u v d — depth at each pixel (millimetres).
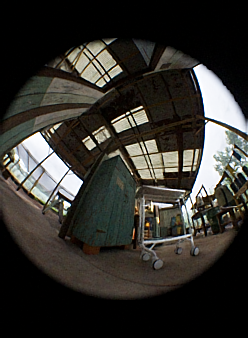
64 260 184
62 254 240
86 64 908
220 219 564
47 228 566
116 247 1029
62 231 611
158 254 615
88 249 472
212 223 697
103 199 935
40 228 414
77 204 1003
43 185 6118
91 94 822
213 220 706
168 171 3548
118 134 3186
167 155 2933
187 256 304
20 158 3292
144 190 963
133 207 1665
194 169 2699
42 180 5096
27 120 290
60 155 3287
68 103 670
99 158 1851
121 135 3160
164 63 338
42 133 2345
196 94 851
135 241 1158
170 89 1175
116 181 1316
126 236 1049
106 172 1417
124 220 1171
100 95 1030
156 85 1250
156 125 2257
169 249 761
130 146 3434
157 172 3962
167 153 2877
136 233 1293
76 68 995
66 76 228
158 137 2505
